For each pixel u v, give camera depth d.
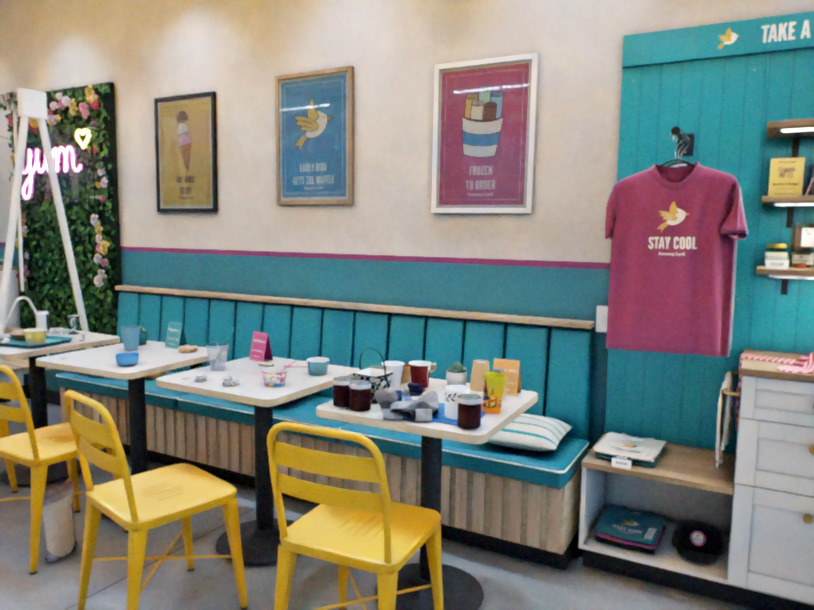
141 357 3.026
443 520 2.781
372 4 3.310
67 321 4.706
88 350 3.181
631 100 2.727
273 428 1.795
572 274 2.945
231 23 3.769
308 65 3.536
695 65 2.598
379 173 3.384
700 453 2.656
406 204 3.324
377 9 3.299
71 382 3.932
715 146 2.591
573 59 2.853
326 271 3.608
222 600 2.360
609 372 2.878
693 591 2.446
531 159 2.963
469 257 3.182
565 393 2.894
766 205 2.524
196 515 3.057
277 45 3.624
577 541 2.766
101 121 4.320
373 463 1.693
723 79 2.555
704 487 2.336
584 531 2.603
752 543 2.283
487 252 3.134
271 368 2.558
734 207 2.304
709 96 2.584
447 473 2.750
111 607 2.307
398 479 2.873
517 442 2.627
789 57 2.442
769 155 2.504
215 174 3.918
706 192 2.343
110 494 2.208
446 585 2.399
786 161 2.423
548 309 3.014
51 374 4.947
